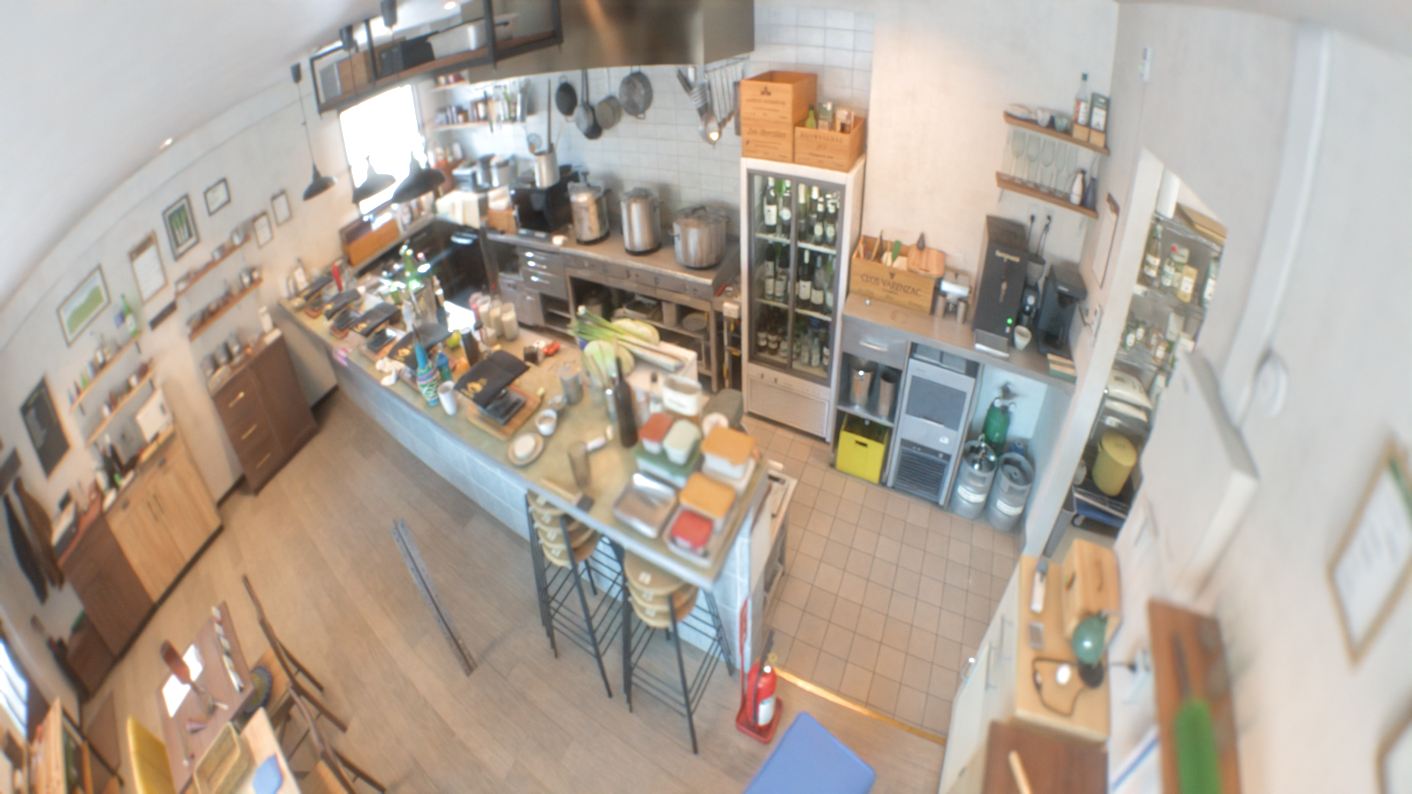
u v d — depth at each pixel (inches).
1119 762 37.19
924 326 101.49
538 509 71.06
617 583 94.78
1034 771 41.56
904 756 76.60
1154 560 42.18
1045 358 92.00
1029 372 89.53
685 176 148.93
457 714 82.78
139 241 74.51
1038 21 77.19
